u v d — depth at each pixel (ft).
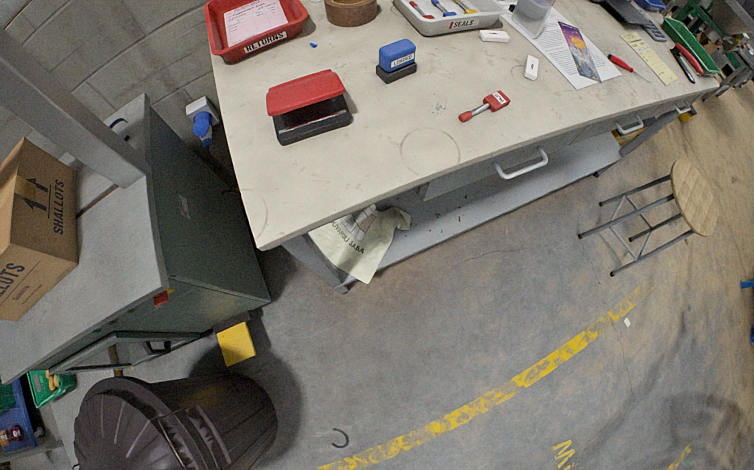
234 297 2.912
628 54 1.679
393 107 1.424
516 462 3.637
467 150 1.376
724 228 4.605
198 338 3.963
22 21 0.676
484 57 1.535
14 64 0.485
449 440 3.731
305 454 3.649
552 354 4.001
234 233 3.391
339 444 3.699
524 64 1.539
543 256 4.328
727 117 5.671
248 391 3.378
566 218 4.478
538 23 1.474
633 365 3.941
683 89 1.657
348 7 1.421
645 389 3.837
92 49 1.380
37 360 1.356
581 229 4.444
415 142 1.379
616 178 4.702
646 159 4.860
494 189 3.657
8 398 2.669
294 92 1.185
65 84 1.435
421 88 1.458
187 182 2.481
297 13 1.504
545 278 4.253
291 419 3.760
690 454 3.448
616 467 3.531
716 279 4.304
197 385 2.682
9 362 1.306
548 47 1.593
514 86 1.488
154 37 1.698
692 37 1.801
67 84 1.451
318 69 1.483
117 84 1.847
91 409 1.556
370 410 3.819
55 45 1.081
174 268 1.804
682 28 1.860
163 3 1.470
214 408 2.443
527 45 1.589
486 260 4.298
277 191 1.314
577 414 3.786
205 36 1.998
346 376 3.917
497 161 1.762
